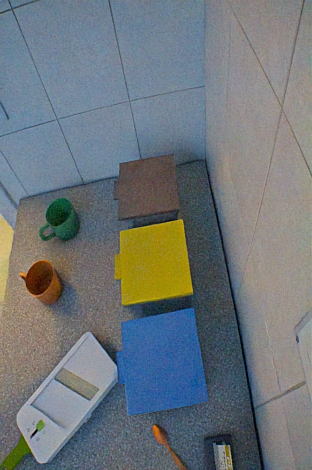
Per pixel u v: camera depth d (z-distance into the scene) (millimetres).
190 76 677
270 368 424
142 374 499
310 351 243
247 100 384
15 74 625
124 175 709
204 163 864
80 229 827
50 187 916
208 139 771
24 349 692
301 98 232
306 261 267
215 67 550
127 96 705
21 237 849
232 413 563
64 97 687
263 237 399
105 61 631
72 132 769
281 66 260
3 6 516
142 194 675
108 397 615
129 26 577
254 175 405
